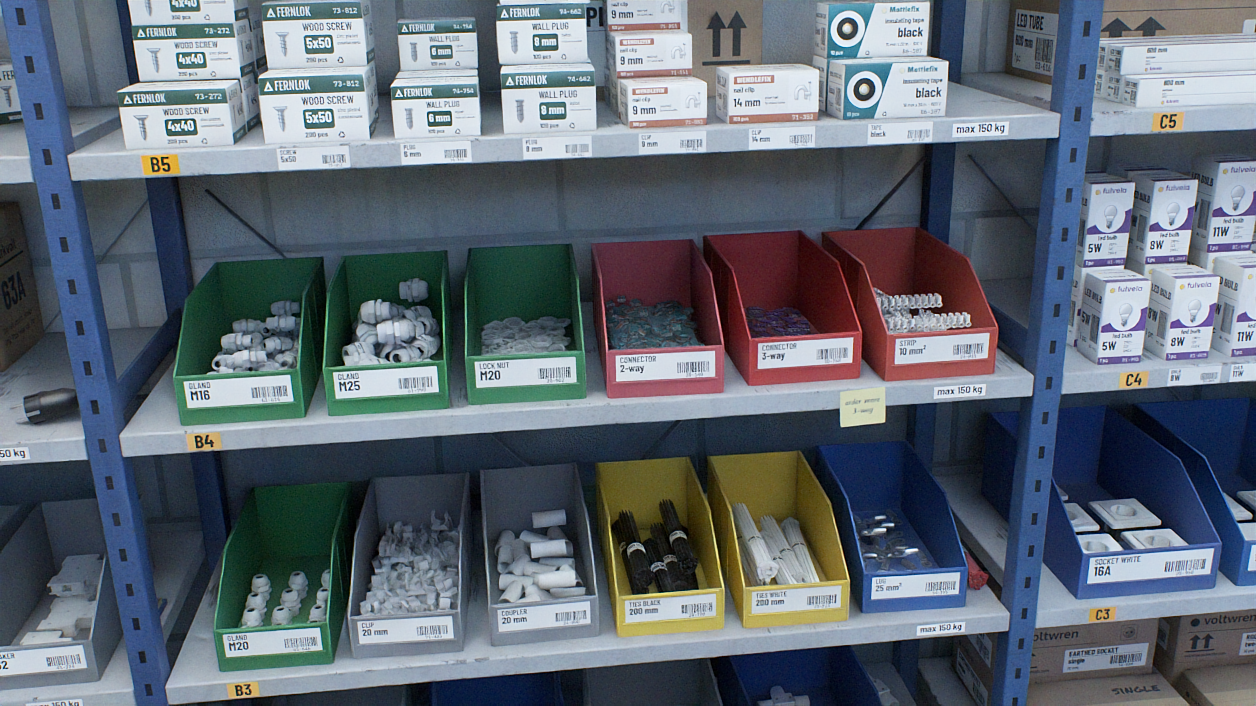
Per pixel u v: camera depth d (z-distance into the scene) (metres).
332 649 1.569
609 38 1.484
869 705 1.898
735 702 1.938
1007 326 1.641
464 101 1.344
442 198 1.812
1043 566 1.769
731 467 1.873
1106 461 1.981
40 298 1.792
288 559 1.831
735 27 1.613
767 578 1.650
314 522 1.823
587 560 1.702
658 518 1.893
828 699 2.079
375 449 1.937
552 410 1.465
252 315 1.698
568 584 1.634
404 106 1.340
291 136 1.337
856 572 1.676
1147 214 1.582
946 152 1.839
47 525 1.776
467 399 1.495
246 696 1.550
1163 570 1.676
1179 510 1.770
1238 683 1.941
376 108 1.486
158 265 1.795
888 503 1.938
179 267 1.759
